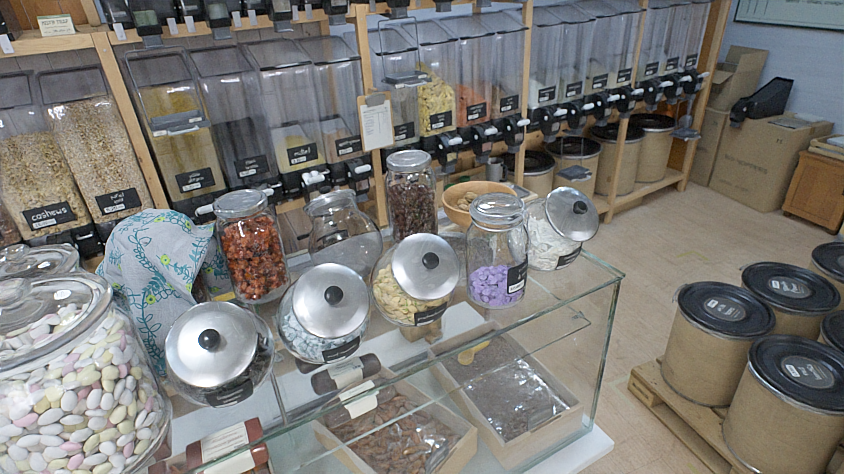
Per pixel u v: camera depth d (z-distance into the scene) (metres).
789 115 3.631
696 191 4.050
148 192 1.842
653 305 2.800
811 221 3.525
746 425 1.723
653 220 3.663
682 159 3.990
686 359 1.970
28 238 1.658
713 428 1.910
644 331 2.616
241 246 0.831
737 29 3.984
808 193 3.402
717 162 3.953
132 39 1.607
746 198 3.769
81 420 0.535
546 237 0.929
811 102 3.594
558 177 3.361
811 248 3.221
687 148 3.879
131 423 0.586
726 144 3.839
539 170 3.030
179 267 0.749
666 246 3.339
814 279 2.052
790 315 1.924
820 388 1.568
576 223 0.846
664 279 3.012
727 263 3.124
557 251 0.892
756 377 1.648
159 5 1.585
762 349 1.719
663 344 2.523
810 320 1.913
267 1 1.709
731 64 3.990
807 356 1.689
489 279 0.877
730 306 1.942
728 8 3.355
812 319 1.910
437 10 2.085
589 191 3.409
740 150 3.733
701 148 4.050
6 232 1.616
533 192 3.109
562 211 0.848
